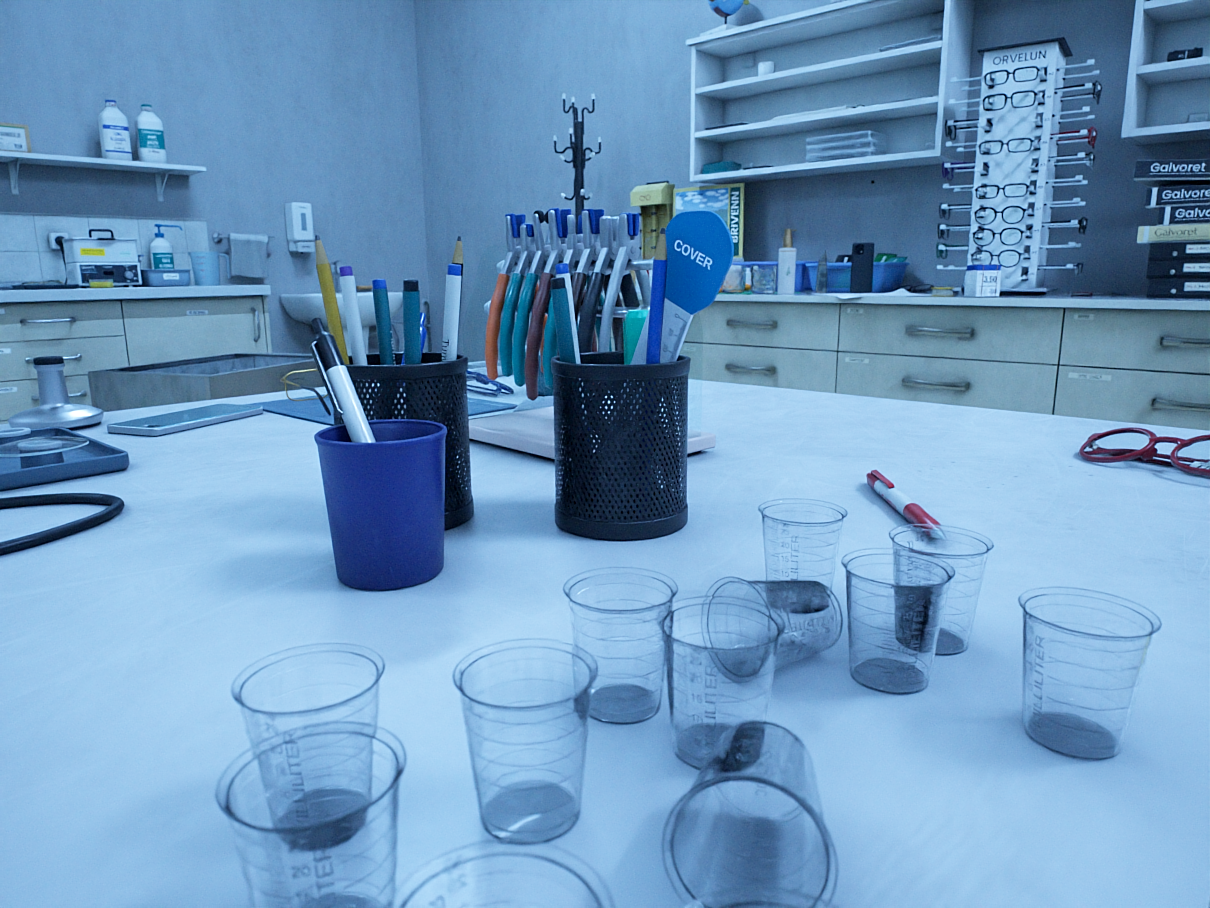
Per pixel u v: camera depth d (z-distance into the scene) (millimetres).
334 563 418
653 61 3416
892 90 2757
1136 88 2157
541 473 605
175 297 3237
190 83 3671
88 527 477
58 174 3351
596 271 629
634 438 437
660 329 431
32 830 215
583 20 3638
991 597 366
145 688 291
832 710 272
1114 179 2367
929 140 2701
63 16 3283
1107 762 241
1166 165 1941
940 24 2606
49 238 3338
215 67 3739
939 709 272
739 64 3137
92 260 3151
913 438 719
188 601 370
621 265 614
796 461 635
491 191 4248
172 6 3571
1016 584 380
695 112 3091
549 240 694
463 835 213
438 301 4717
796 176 3031
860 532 460
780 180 3106
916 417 823
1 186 3215
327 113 4165
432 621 347
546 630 337
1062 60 2216
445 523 468
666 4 3325
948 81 2474
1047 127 2167
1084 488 547
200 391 2549
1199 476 576
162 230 3664
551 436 661
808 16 2714
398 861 204
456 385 464
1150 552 421
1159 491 538
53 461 617
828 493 542
